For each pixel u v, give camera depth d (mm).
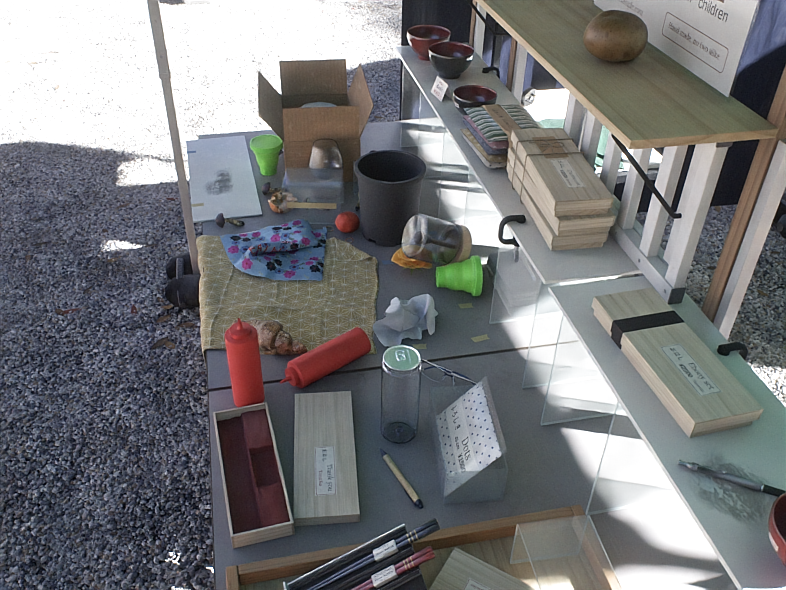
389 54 4687
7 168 3402
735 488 903
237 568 1065
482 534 1129
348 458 1247
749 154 2832
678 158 1133
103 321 2557
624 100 1038
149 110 3939
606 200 1257
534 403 1388
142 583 1793
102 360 2405
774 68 2632
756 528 859
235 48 4709
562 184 1287
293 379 1378
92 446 2116
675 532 1172
